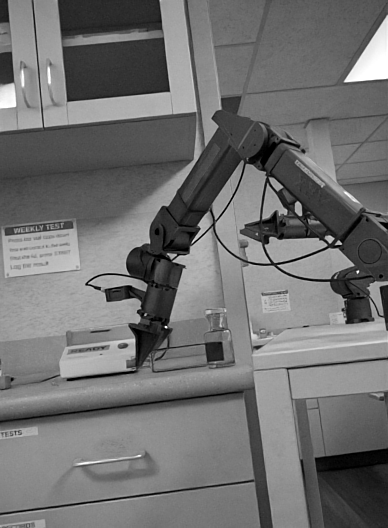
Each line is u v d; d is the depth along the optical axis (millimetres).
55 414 872
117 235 1504
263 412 500
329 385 492
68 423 861
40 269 1482
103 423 863
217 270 1500
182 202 932
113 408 867
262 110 3697
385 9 2616
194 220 958
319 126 3975
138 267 1010
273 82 3281
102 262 1493
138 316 1478
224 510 852
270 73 3157
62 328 1467
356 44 2933
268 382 501
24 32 1218
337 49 2964
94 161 1453
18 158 1362
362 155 5053
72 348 1077
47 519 842
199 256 1504
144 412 867
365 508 2607
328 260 3851
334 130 4271
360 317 1265
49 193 1513
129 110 1202
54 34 1219
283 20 2614
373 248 679
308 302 3808
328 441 3269
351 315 1276
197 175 913
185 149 1443
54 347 1441
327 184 745
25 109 1195
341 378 490
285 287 3817
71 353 1051
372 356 485
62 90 1203
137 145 1370
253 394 1447
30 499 845
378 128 4335
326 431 3276
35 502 845
